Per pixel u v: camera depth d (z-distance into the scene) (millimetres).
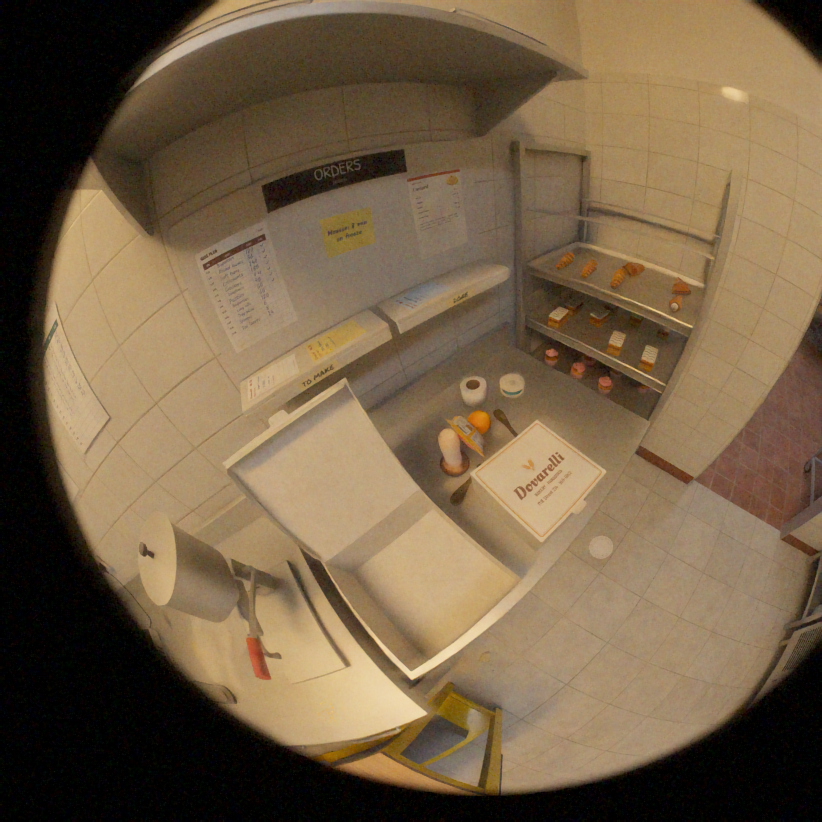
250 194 291
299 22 68
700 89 411
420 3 232
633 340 941
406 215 542
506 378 884
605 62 573
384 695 198
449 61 292
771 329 665
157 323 235
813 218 343
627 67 536
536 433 618
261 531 476
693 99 461
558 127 741
